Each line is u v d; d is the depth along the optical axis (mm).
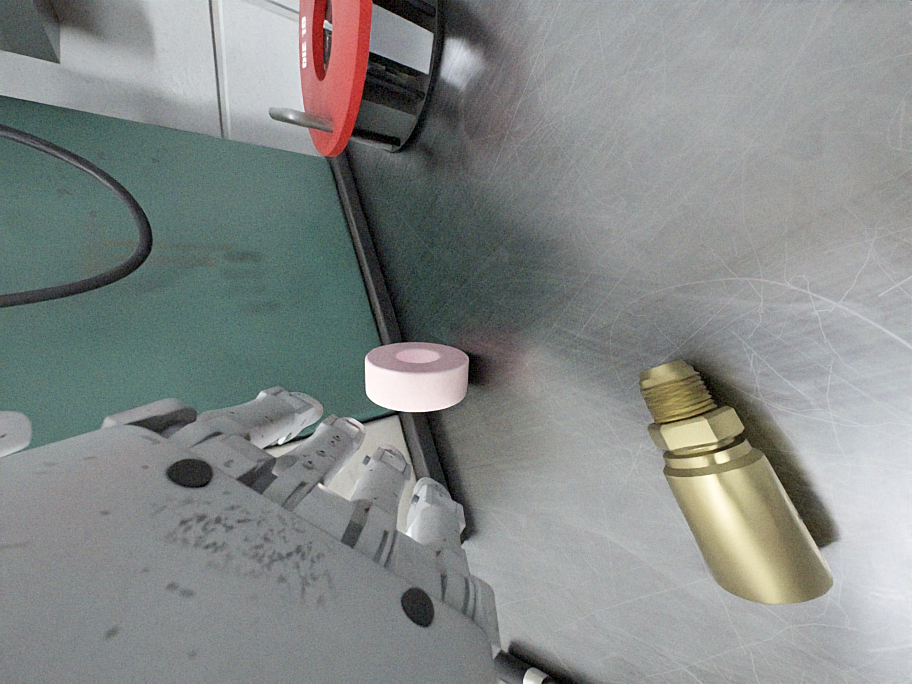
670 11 109
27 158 229
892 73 76
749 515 89
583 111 138
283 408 96
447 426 263
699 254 111
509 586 222
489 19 174
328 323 289
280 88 342
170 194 267
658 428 107
